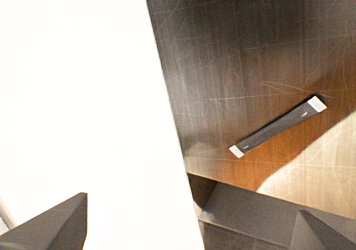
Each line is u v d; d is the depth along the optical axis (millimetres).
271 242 653
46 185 186
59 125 186
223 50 421
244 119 463
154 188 259
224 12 395
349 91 391
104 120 210
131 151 233
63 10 175
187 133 513
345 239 100
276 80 416
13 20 157
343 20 353
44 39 170
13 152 168
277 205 688
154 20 433
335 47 371
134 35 216
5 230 167
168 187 272
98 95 203
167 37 439
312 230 103
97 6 190
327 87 398
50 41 173
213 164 528
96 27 193
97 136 208
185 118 499
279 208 684
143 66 227
